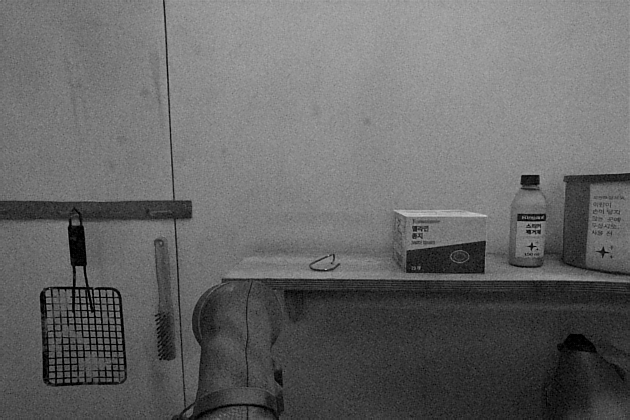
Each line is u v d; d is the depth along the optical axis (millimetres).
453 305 738
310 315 757
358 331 755
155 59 716
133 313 778
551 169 699
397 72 694
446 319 742
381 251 734
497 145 699
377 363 761
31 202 760
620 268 553
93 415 809
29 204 760
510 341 740
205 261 756
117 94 728
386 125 706
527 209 589
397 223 637
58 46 724
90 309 782
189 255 757
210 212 744
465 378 754
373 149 713
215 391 316
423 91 696
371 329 753
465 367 751
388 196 721
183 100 722
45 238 770
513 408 755
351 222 731
